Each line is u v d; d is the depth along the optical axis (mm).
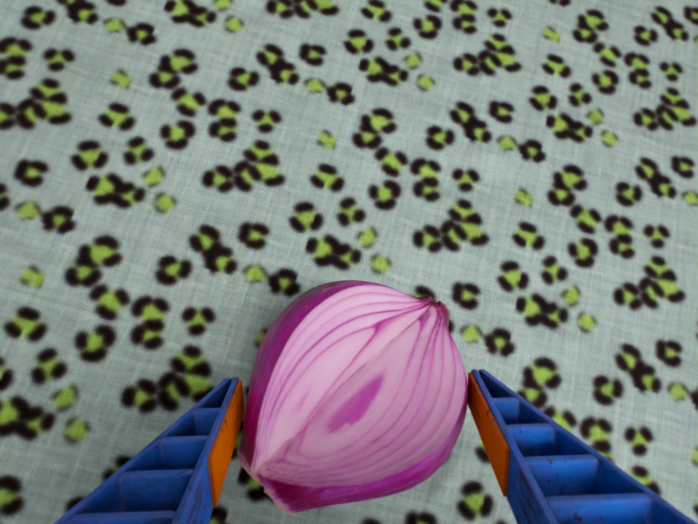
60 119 238
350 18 272
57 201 228
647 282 254
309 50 264
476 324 238
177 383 215
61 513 198
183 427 160
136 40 253
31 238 223
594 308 247
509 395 170
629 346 245
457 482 219
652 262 258
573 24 290
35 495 198
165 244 229
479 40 279
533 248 251
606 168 268
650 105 282
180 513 121
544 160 265
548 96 275
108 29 253
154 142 241
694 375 245
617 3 298
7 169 229
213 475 143
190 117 246
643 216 264
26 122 236
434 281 241
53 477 201
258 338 224
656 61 290
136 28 255
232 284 229
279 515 207
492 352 235
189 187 237
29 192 228
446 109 265
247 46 260
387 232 244
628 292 252
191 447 150
